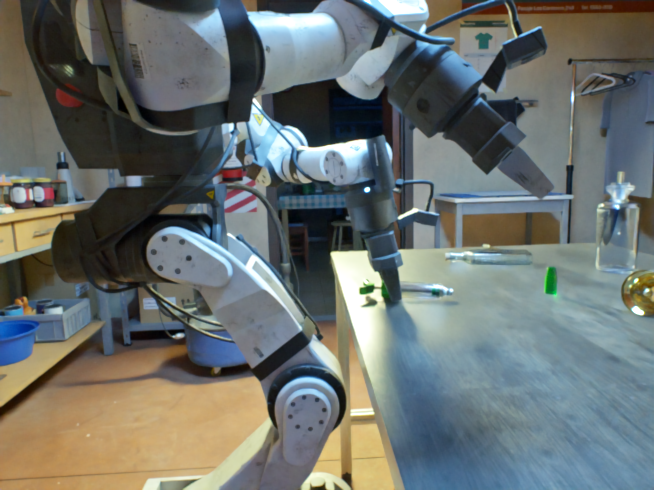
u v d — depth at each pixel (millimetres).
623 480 381
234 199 3108
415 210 913
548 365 605
